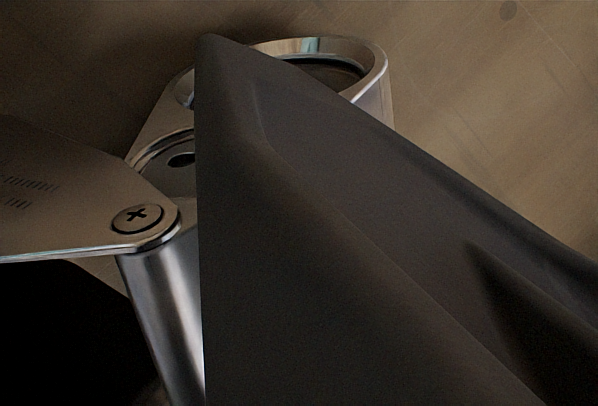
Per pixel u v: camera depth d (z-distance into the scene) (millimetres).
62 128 103
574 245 153
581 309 58
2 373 85
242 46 74
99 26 98
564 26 125
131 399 77
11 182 72
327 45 102
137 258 59
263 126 58
